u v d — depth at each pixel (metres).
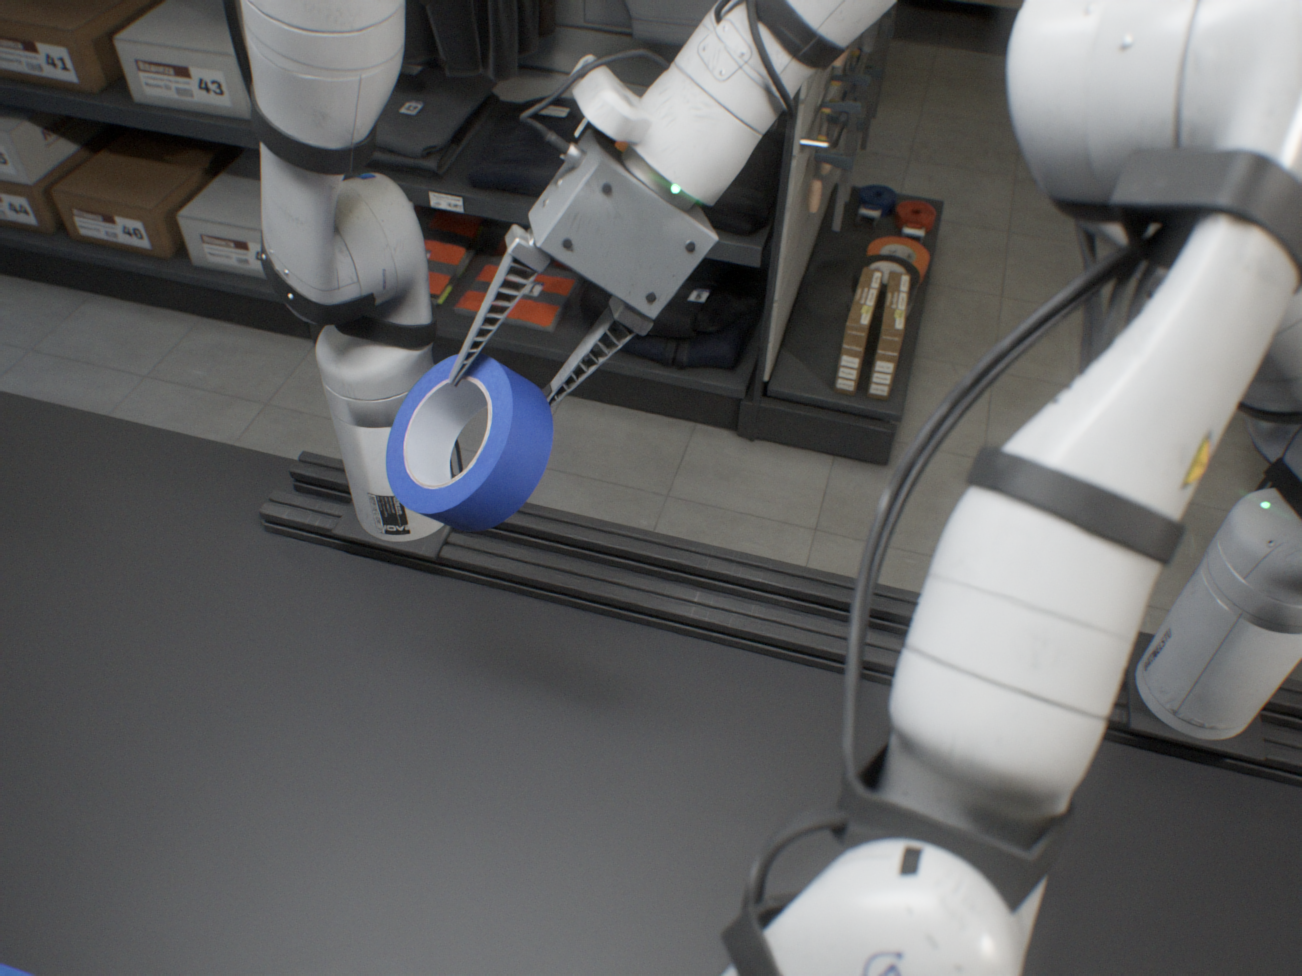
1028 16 0.371
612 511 2.115
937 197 2.951
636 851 0.818
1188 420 0.335
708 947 0.769
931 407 2.347
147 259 2.454
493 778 0.858
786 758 0.875
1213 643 0.789
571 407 2.325
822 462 2.222
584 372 0.745
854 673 0.384
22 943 0.761
